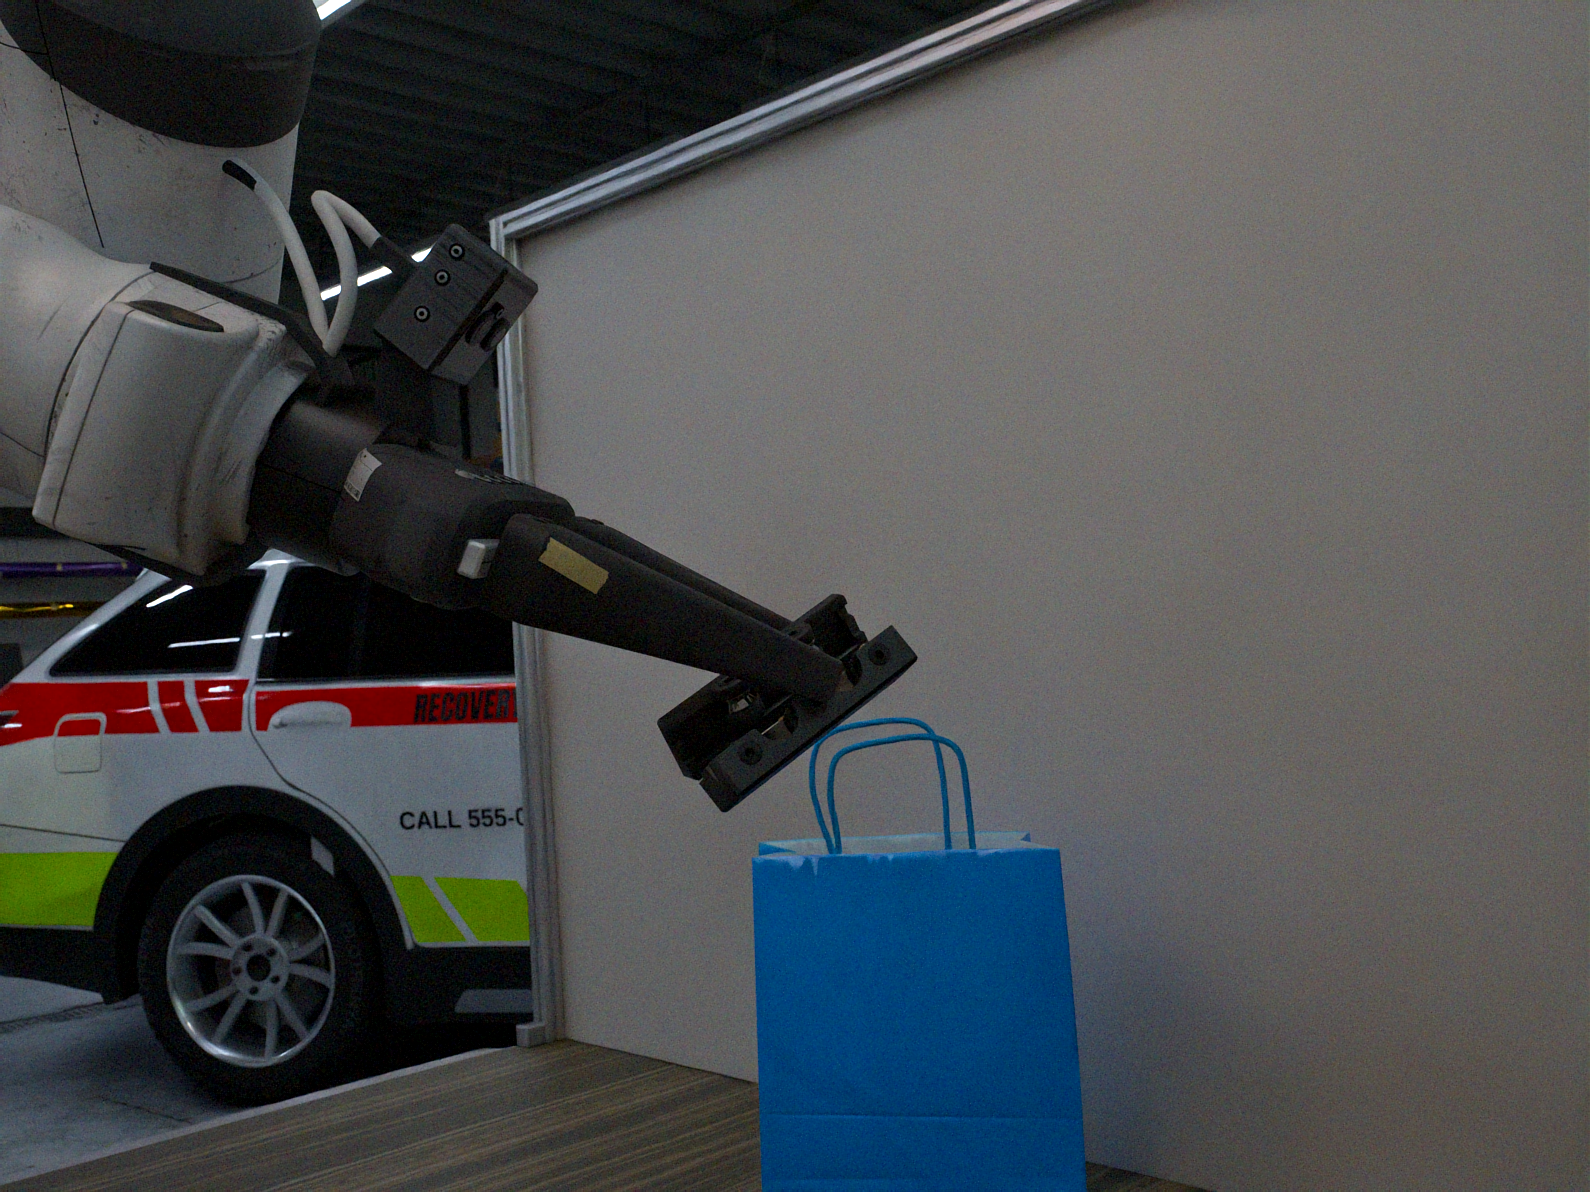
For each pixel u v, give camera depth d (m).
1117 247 0.984
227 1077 3.869
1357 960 0.882
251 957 3.904
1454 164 0.834
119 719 3.980
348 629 4.395
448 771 3.710
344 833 3.760
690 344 1.278
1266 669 0.917
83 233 0.527
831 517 1.168
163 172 0.519
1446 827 0.845
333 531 0.460
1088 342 1.001
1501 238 0.817
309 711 3.839
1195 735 0.952
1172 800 0.965
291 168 0.565
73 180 0.518
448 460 0.499
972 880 0.903
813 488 1.181
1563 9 0.794
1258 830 0.924
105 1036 4.758
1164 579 0.965
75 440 0.417
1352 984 0.885
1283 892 0.913
